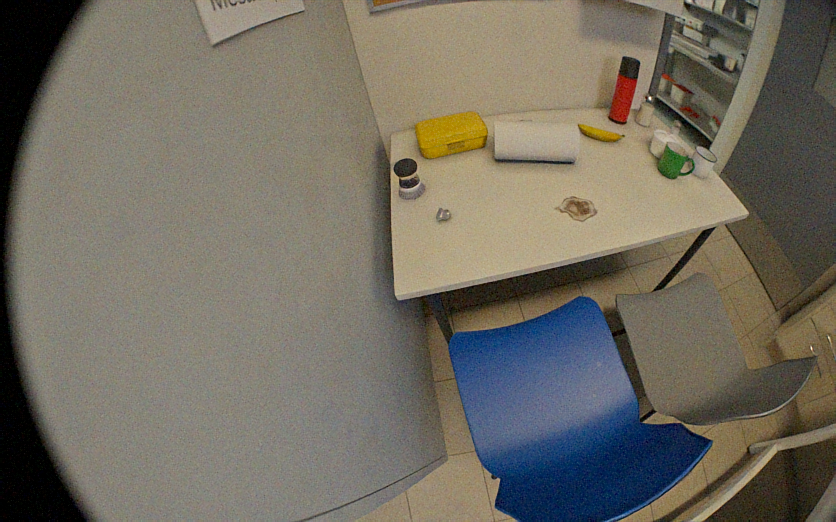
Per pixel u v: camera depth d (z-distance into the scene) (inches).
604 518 9.98
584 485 15.51
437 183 28.71
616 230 23.32
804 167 26.42
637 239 22.54
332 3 17.02
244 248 7.26
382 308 22.74
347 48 22.28
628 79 28.24
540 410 25.75
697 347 26.46
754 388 16.93
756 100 34.03
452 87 33.01
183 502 2.06
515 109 37.24
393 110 34.12
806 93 18.59
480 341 30.31
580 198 25.91
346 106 21.08
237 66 6.45
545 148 26.81
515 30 27.23
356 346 15.23
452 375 45.35
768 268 42.98
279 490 5.17
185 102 4.30
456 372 27.83
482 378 27.76
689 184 26.46
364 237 21.69
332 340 12.42
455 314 51.91
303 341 9.80
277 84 9.61
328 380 10.87
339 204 17.13
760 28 22.27
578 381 26.85
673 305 30.06
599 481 15.17
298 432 7.44
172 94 3.72
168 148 3.97
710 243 54.97
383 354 19.92
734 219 23.41
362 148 25.32
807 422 18.32
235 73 6.42
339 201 17.20
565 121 34.92
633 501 10.46
